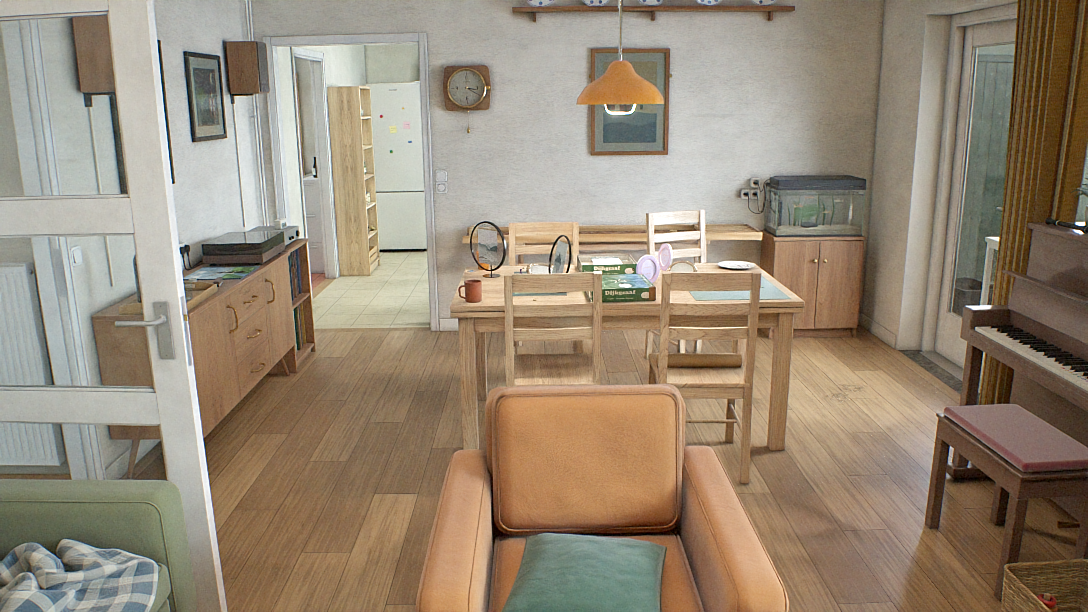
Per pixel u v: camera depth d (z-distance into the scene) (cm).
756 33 551.9
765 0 540.0
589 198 578.9
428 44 552.1
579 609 185.2
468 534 202.1
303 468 376.6
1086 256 298.9
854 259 554.6
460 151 570.0
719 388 351.0
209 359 368.5
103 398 240.1
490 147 569.5
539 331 342.8
